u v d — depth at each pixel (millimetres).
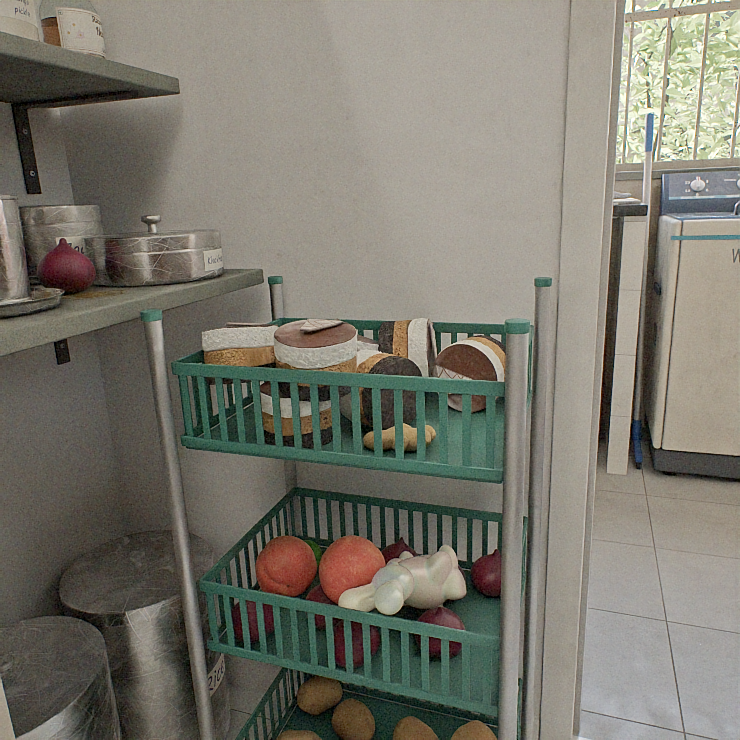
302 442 668
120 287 765
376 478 982
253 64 870
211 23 874
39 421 992
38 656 814
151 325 644
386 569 723
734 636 1273
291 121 874
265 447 657
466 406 572
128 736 958
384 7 793
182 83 913
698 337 1822
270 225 927
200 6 873
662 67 4727
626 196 1896
